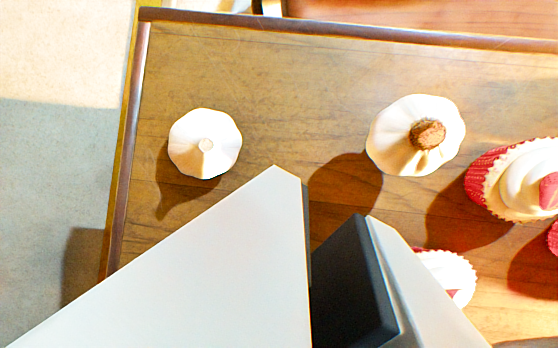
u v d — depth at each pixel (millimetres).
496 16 544
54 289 858
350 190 367
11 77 724
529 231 359
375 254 57
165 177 384
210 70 349
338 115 348
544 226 357
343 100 343
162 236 404
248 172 373
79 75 709
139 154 380
